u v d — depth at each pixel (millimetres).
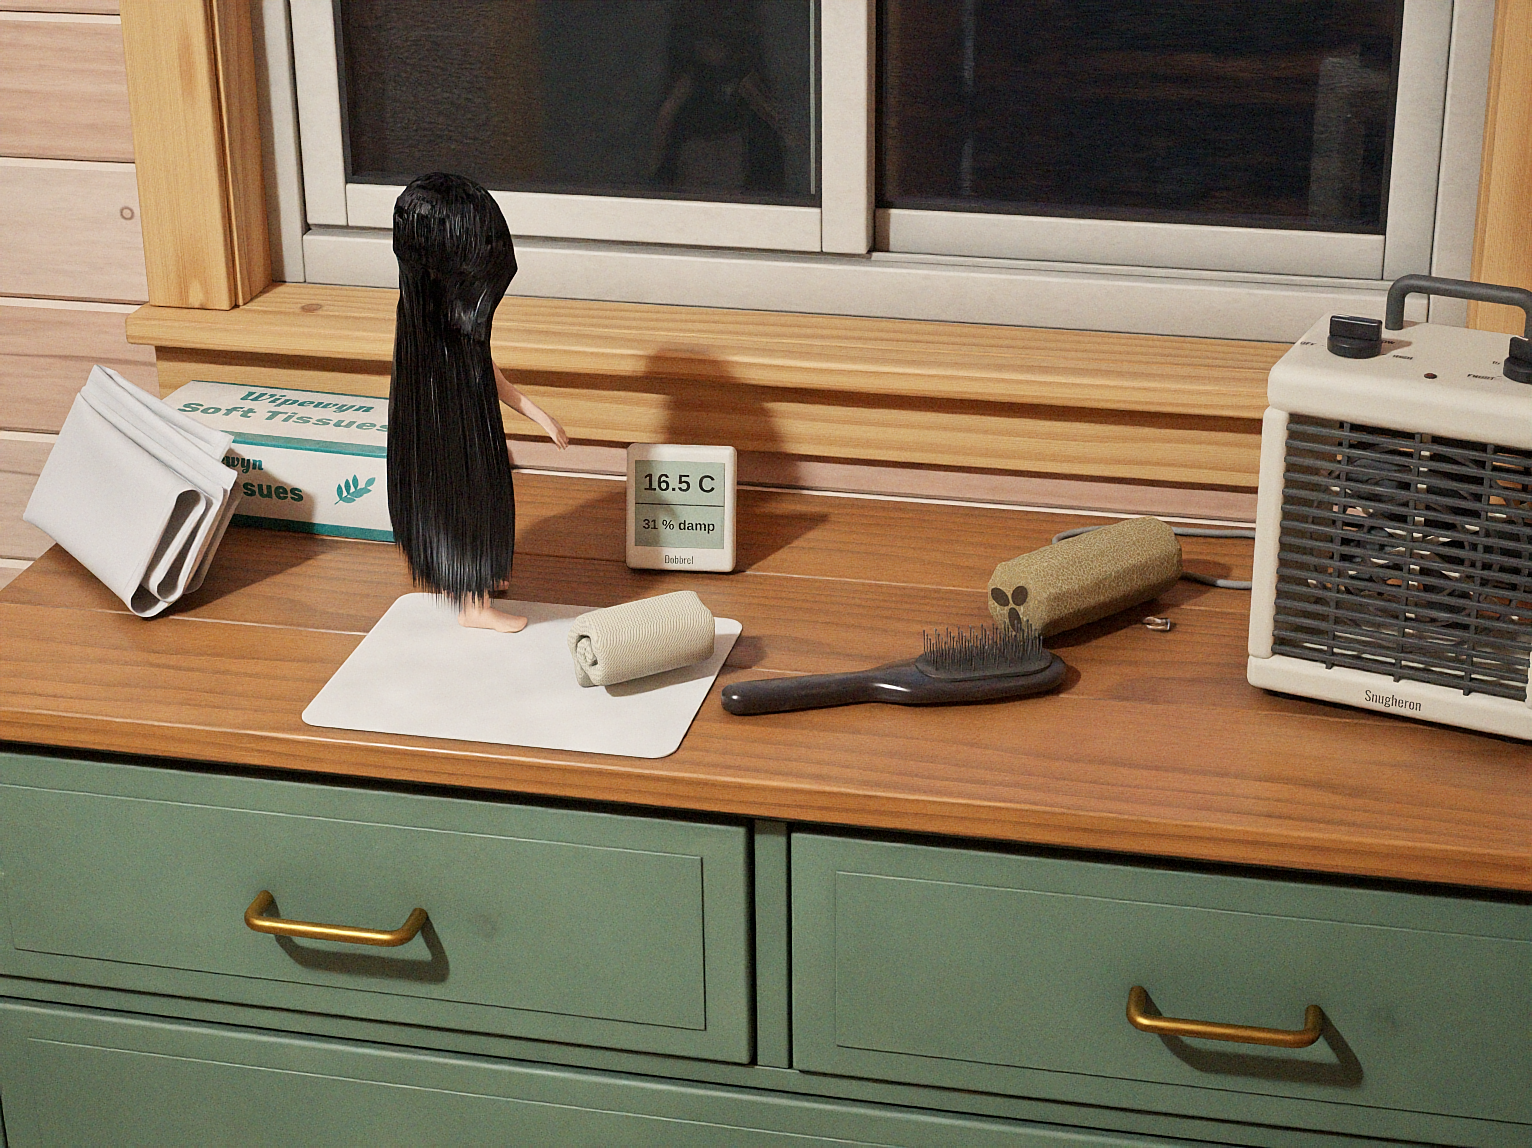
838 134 2146
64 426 2111
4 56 2195
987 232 2184
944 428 2129
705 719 1809
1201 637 1917
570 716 1811
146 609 1966
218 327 2199
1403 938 1691
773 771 1742
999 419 2116
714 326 2177
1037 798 1705
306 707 1831
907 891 1755
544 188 2221
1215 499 2118
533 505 2151
